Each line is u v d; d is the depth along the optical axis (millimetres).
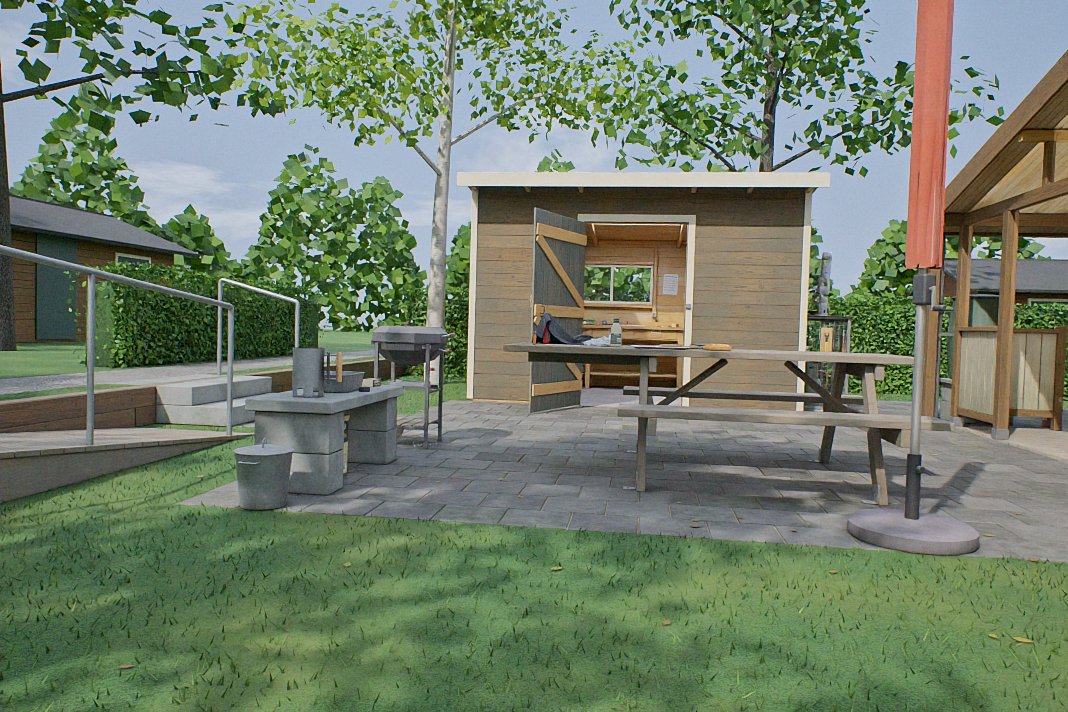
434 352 5218
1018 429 7281
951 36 3120
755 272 8005
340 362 3920
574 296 7995
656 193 8121
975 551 3050
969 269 7320
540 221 7343
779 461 5065
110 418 5493
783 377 7999
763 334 8013
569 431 6218
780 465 4912
